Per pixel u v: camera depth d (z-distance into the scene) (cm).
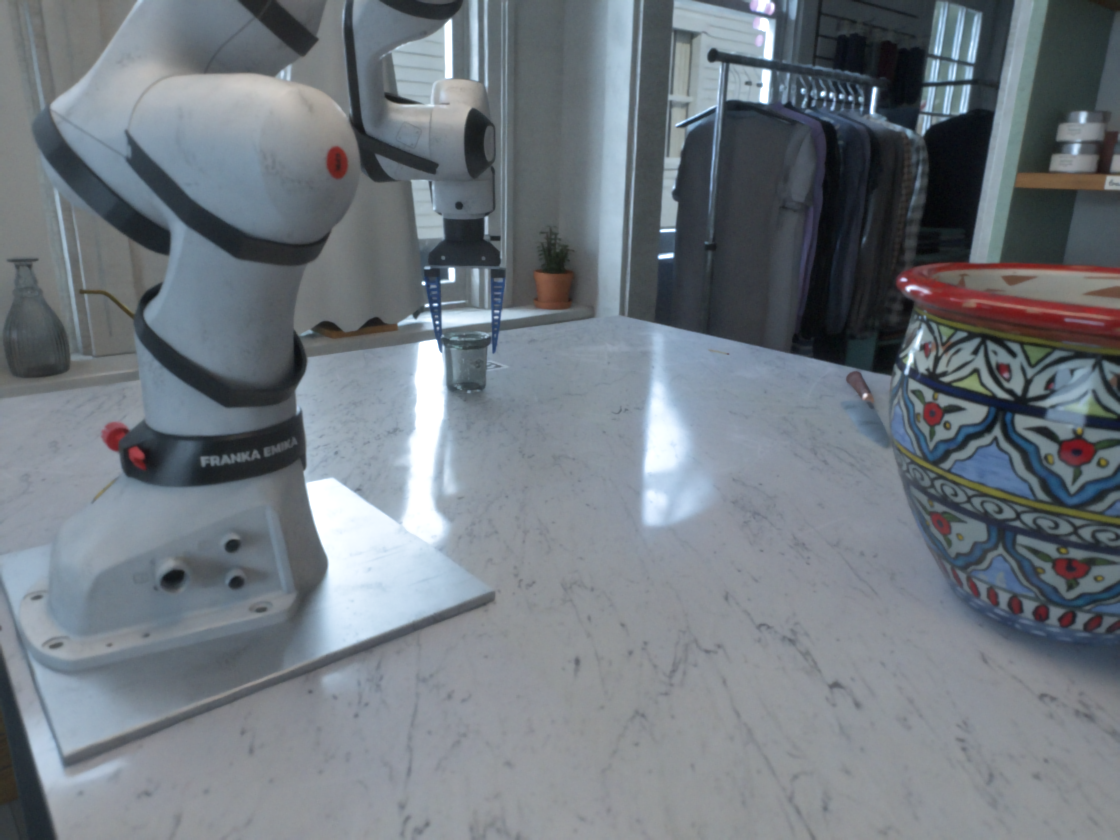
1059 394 52.8
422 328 207.8
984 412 56.2
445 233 118.0
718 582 69.9
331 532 75.5
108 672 54.6
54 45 153.8
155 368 57.6
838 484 92.2
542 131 237.1
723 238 251.5
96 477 89.0
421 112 103.3
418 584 66.7
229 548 58.8
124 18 161.7
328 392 122.9
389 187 193.8
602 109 228.0
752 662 58.8
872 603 67.2
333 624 60.7
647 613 64.8
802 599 67.5
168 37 56.0
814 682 56.7
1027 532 56.5
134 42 55.4
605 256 234.7
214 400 57.3
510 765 48.3
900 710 54.1
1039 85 122.4
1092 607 57.9
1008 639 62.6
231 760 48.2
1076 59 129.5
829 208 238.6
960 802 46.4
